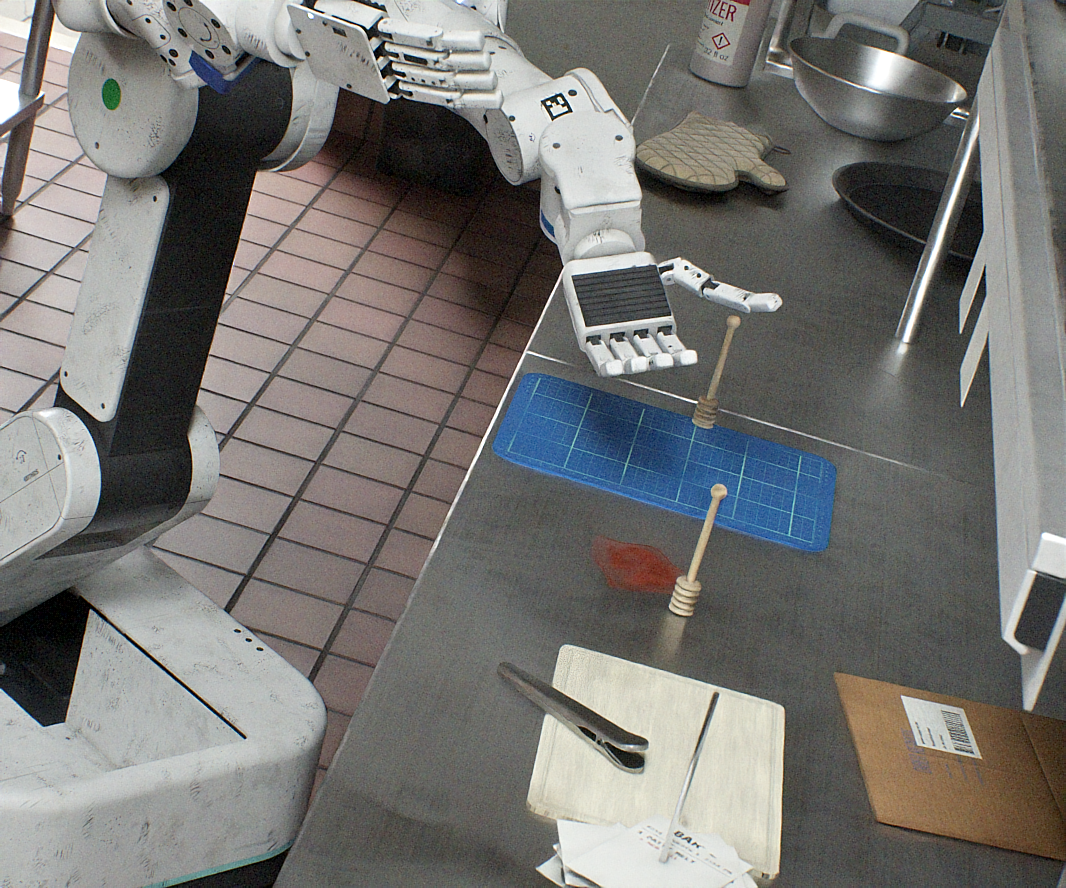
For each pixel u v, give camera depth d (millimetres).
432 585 1975
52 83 5894
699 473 2306
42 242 4980
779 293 2836
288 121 2558
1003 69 2027
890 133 3510
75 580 2931
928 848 1800
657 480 2267
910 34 4081
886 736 1926
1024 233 1606
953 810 1848
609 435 2333
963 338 2856
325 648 3801
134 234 2565
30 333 4570
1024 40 2149
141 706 2902
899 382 2670
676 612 2035
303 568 4012
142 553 3086
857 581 2184
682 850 1627
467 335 5110
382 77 2030
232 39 2062
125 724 2927
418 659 1862
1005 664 2109
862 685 1994
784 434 2452
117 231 2584
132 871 2688
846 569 2201
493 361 5015
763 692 1953
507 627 1943
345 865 1596
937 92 3629
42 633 3185
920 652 2088
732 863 1629
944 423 2592
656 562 2115
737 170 3173
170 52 2146
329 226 5484
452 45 1951
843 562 2213
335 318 5009
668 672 1934
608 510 2187
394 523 4247
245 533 4071
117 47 2466
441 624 1920
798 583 2150
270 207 5499
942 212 2741
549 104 2267
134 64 2451
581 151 2206
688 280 2178
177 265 2576
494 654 1898
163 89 2426
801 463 2390
